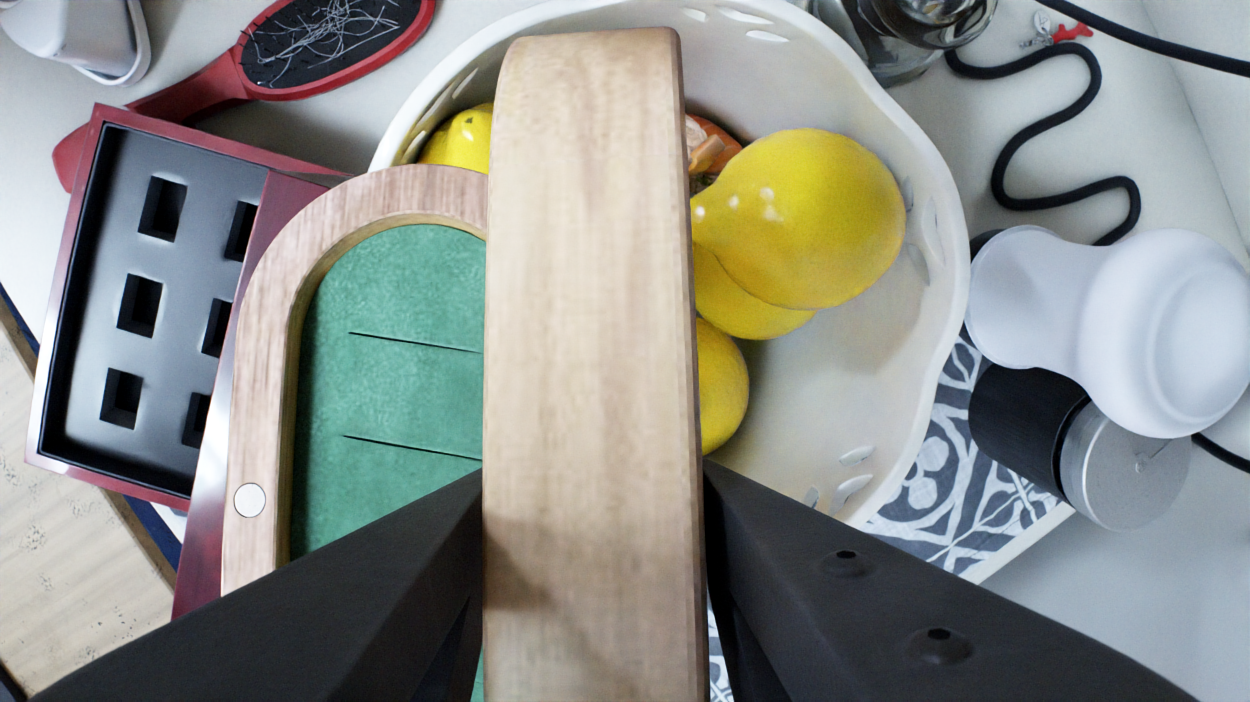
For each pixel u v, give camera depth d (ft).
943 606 0.204
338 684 0.175
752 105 1.122
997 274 1.133
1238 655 1.110
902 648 0.186
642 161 0.317
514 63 0.348
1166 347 1.008
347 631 0.199
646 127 0.321
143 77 1.213
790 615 0.222
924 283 0.946
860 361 1.085
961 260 0.867
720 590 0.309
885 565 0.231
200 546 0.822
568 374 0.299
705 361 1.099
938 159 0.847
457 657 0.278
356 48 1.207
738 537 0.276
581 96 0.330
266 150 1.105
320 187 0.771
